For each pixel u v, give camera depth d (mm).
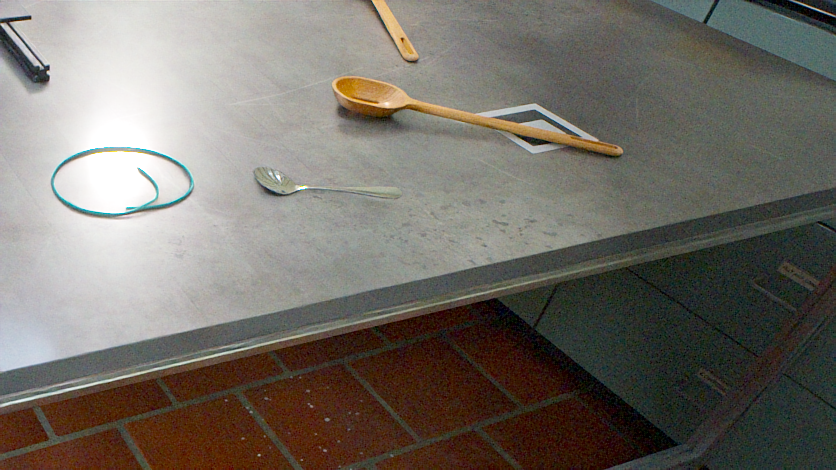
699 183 871
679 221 814
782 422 1374
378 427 1651
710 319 1437
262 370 1755
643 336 1557
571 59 1096
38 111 916
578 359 1698
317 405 1687
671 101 1016
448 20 1177
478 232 782
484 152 897
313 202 807
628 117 977
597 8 1243
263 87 989
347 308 715
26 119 902
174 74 1003
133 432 1610
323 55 1066
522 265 767
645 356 1564
